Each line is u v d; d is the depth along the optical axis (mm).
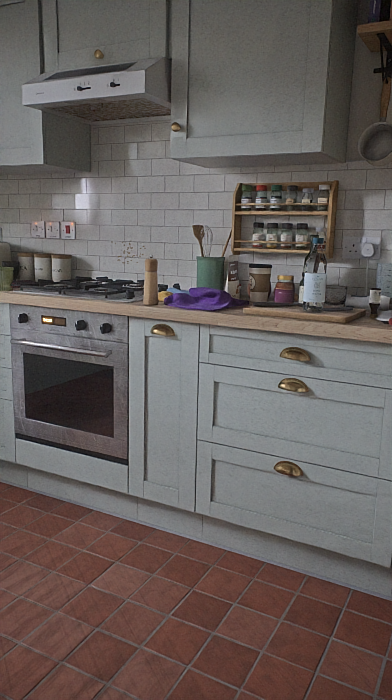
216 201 2501
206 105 2118
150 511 2305
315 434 1859
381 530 1800
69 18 2335
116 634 1700
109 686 1510
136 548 2156
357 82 2164
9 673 1546
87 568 2022
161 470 2175
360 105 2172
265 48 1984
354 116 2188
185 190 2563
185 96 2143
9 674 1542
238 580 1973
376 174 2176
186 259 2617
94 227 2830
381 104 2046
